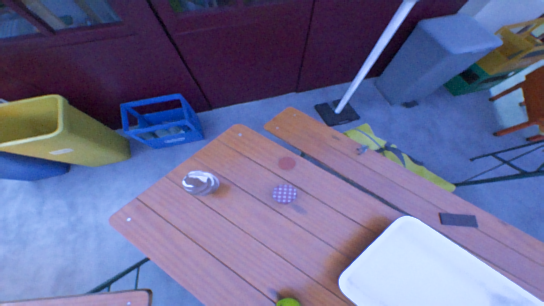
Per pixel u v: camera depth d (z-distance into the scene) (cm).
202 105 154.2
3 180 138.6
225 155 65.4
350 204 59.2
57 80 102.1
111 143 129.2
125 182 138.8
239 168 63.6
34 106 104.2
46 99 102.1
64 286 113.7
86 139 108.8
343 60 146.0
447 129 158.7
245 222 56.9
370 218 57.7
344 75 165.2
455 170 144.6
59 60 92.5
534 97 133.6
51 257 119.6
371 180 93.0
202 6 221.2
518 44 125.1
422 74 130.2
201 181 46.0
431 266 52.5
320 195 60.3
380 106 167.4
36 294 112.1
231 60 119.8
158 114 143.8
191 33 97.1
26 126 112.7
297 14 101.9
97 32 85.8
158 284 114.5
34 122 114.5
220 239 55.0
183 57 109.2
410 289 50.3
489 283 48.5
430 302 49.3
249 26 101.4
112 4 77.5
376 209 58.7
